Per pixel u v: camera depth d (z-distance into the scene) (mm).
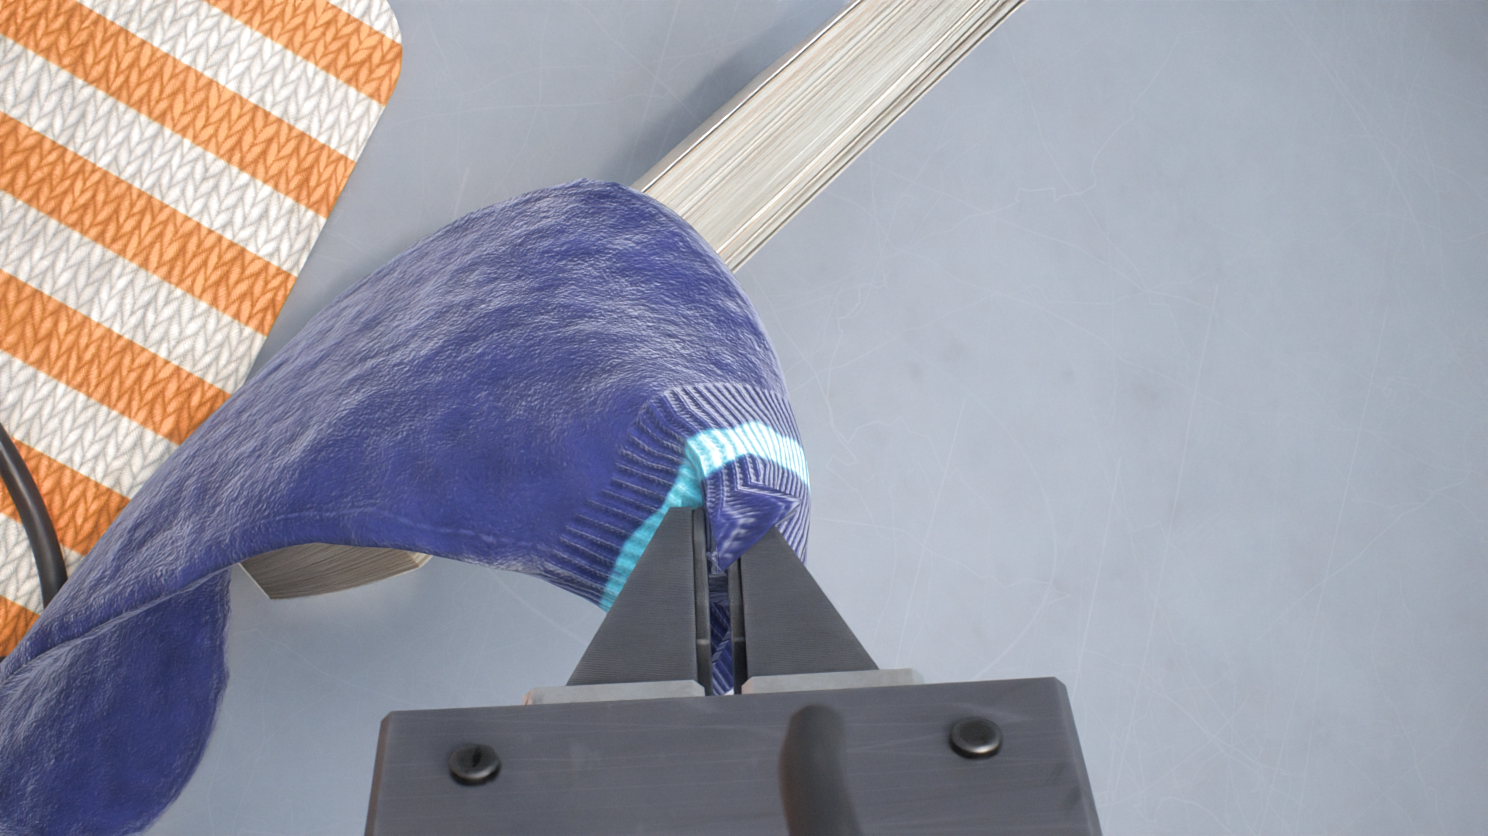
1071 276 543
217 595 424
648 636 290
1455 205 606
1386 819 562
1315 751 555
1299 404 569
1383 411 582
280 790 439
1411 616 576
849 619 501
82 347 430
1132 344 548
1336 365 577
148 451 433
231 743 436
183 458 373
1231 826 540
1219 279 563
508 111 483
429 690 456
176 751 424
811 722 132
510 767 247
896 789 242
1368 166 593
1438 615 580
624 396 325
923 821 237
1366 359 582
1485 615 588
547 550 331
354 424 343
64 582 417
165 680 421
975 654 515
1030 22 549
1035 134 544
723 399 327
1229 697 545
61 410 427
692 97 503
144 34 445
